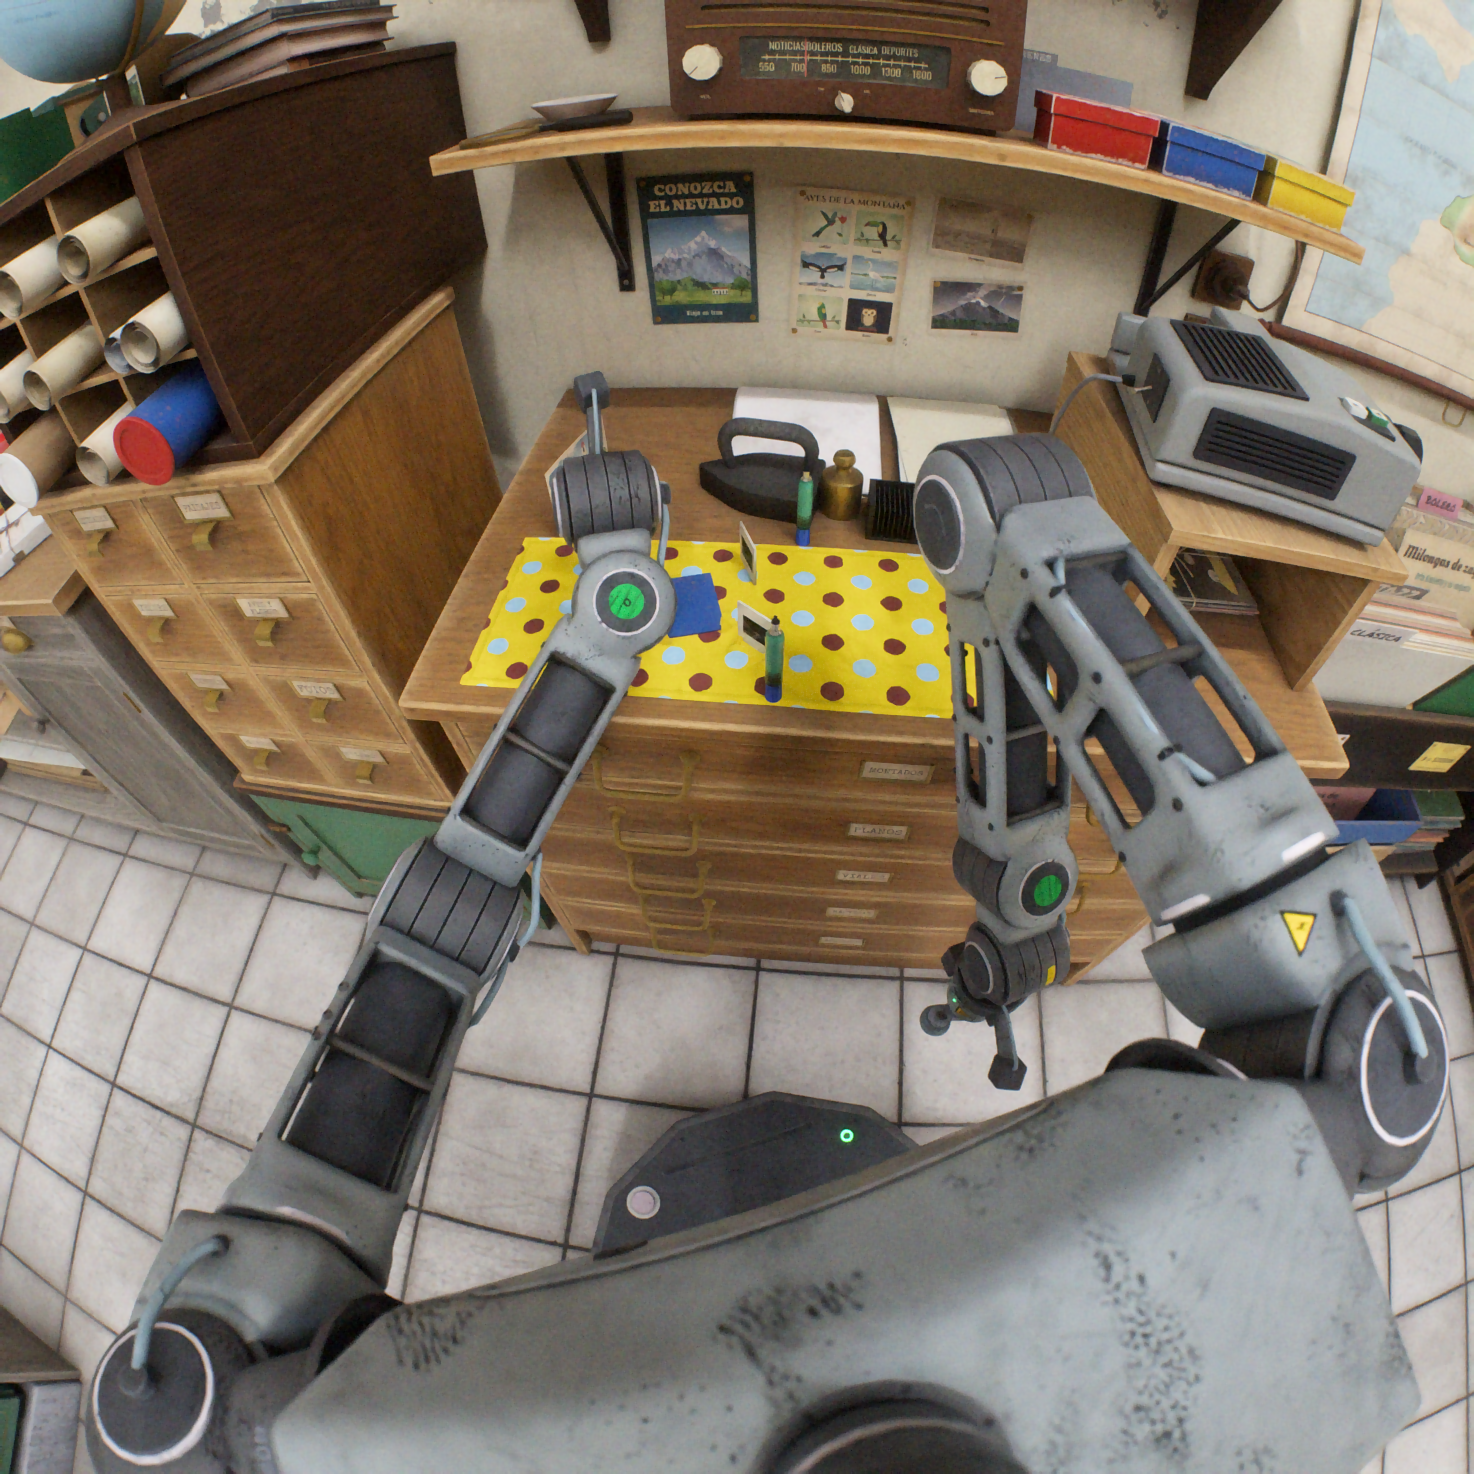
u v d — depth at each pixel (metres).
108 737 1.071
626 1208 0.849
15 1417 0.436
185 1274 0.173
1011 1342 0.128
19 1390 0.497
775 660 0.625
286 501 0.578
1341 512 0.500
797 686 0.686
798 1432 0.116
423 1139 0.302
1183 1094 0.177
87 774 1.446
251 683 0.818
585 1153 1.108
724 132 0.551
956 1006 0.594
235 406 0.500
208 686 0.835
